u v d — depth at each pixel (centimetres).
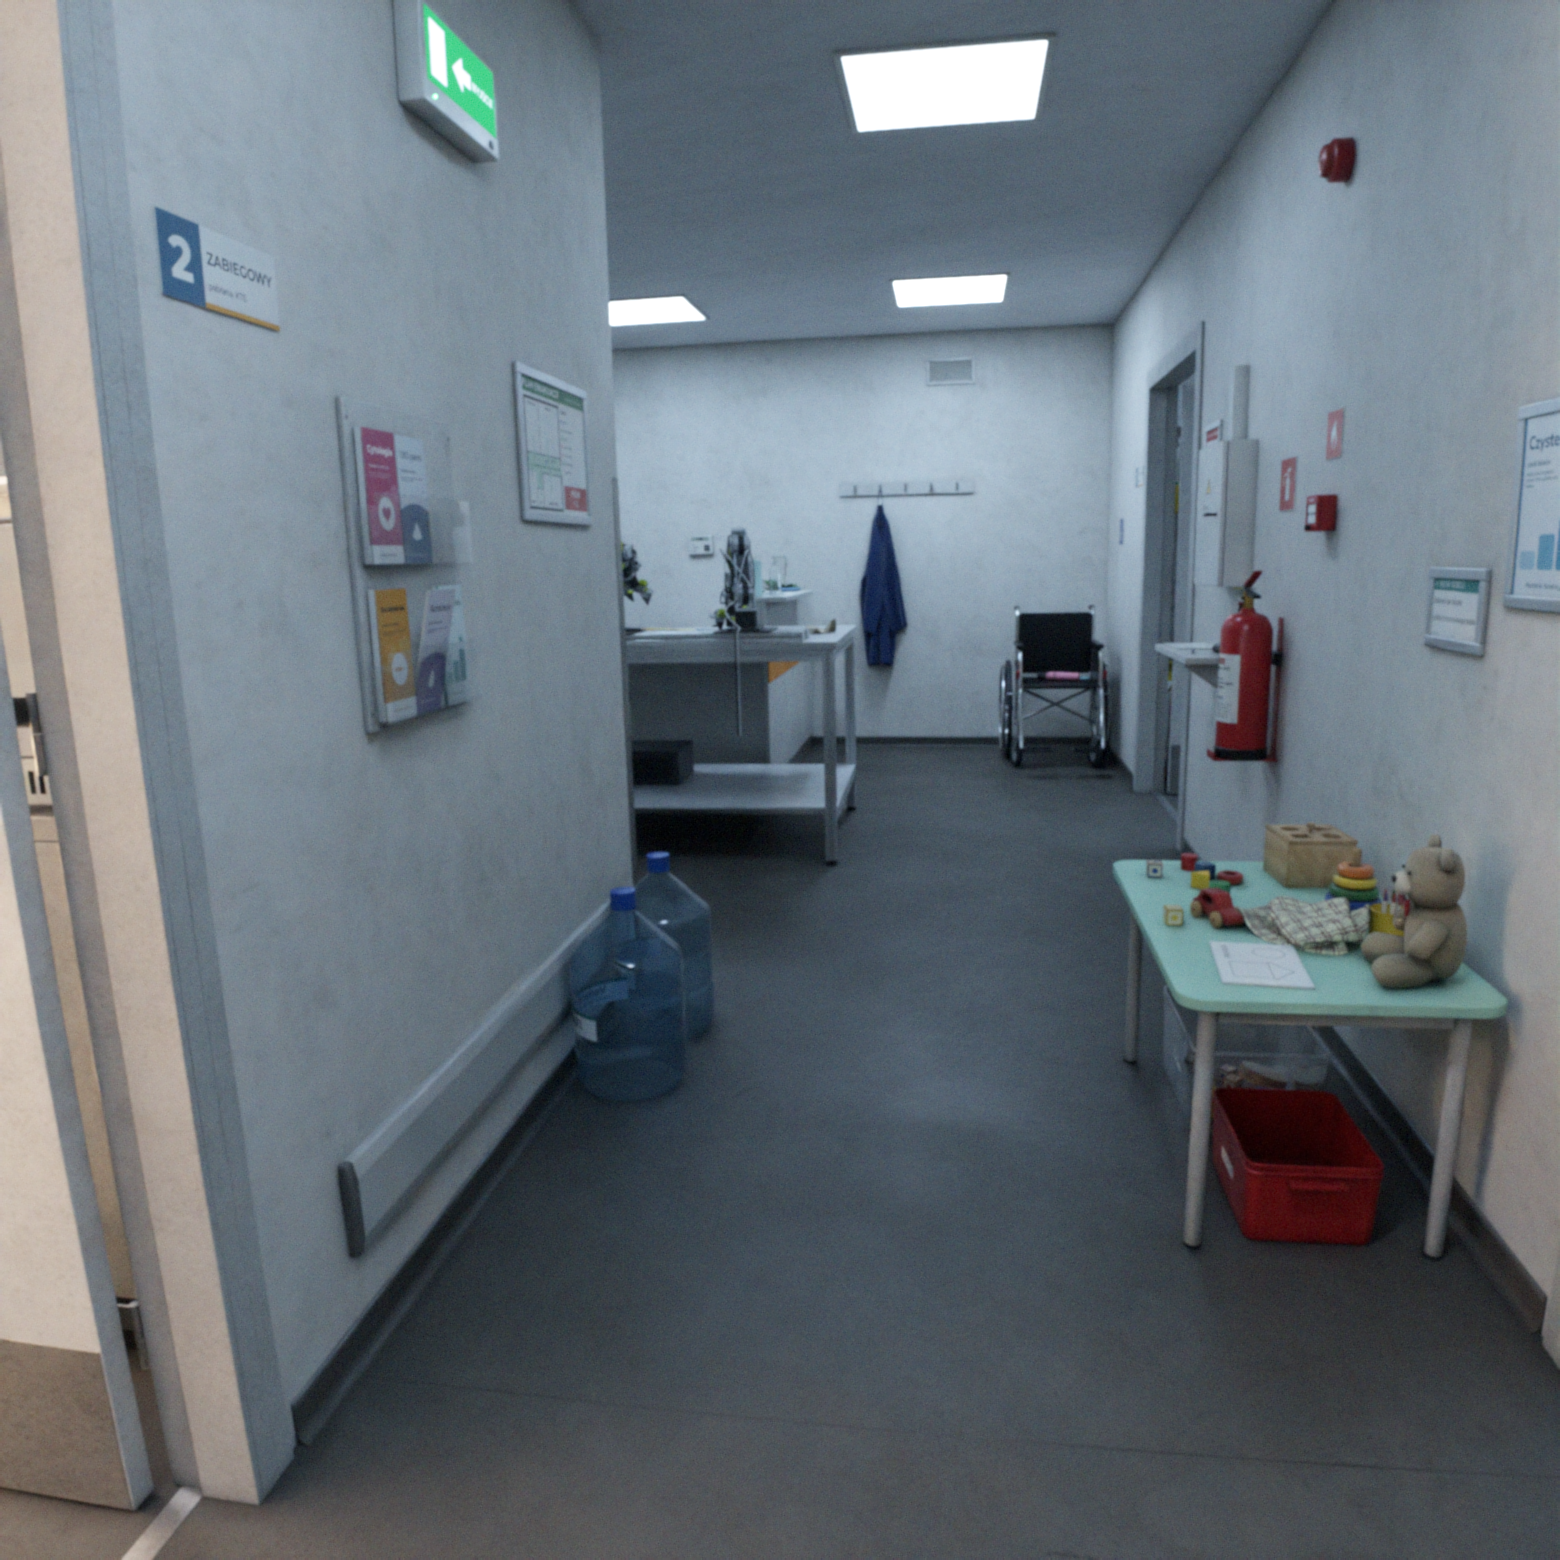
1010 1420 158.4
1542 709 174.7
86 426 117.8
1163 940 211.8
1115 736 654.9
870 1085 263.3
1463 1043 182.2
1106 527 684.2
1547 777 173.1
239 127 141.3
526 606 242.6
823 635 470.3
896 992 319.4
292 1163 156.2
